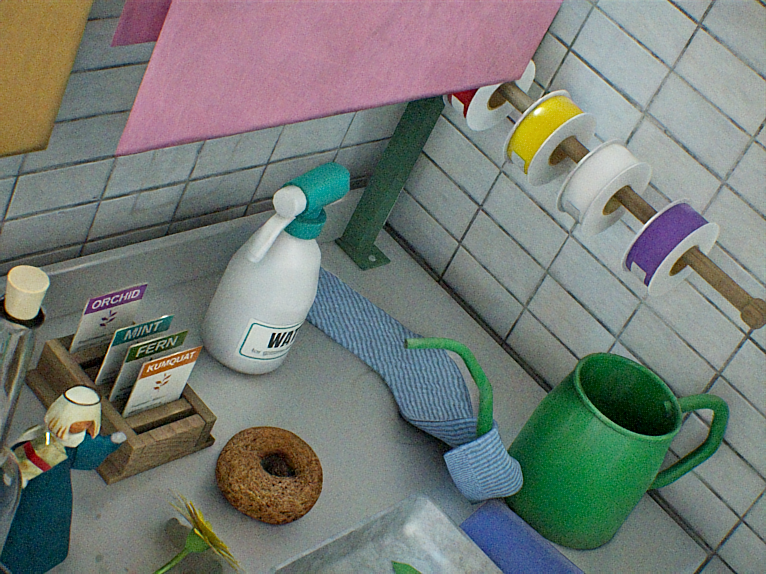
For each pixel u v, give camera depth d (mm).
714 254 1399
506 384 1521
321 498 1303
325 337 1464
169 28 956
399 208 1647
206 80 1019
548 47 1472
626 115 1430
